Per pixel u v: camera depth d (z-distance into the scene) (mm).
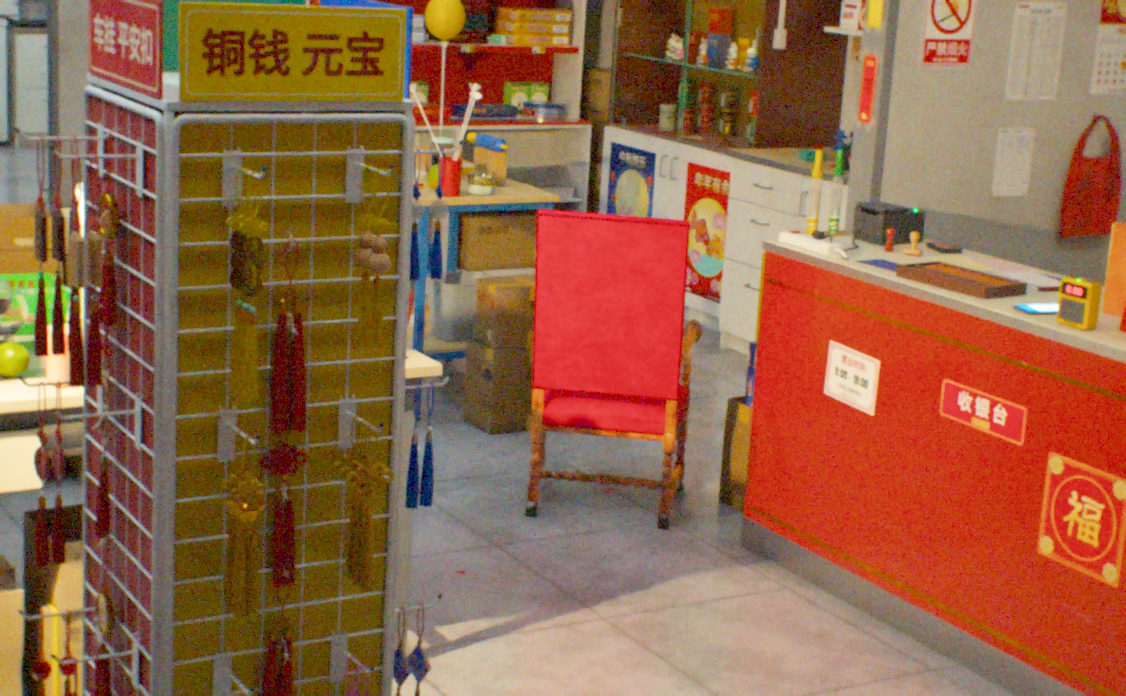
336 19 2096
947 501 4688
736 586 5134
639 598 5002
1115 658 4234
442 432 6449
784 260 5211
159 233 2055
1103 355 4188
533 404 5562
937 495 4719
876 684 4533
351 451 2229
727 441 5819
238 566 2099
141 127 2096
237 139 2070
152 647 2165
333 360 2190
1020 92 5681
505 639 4671
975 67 5570
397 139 2168
